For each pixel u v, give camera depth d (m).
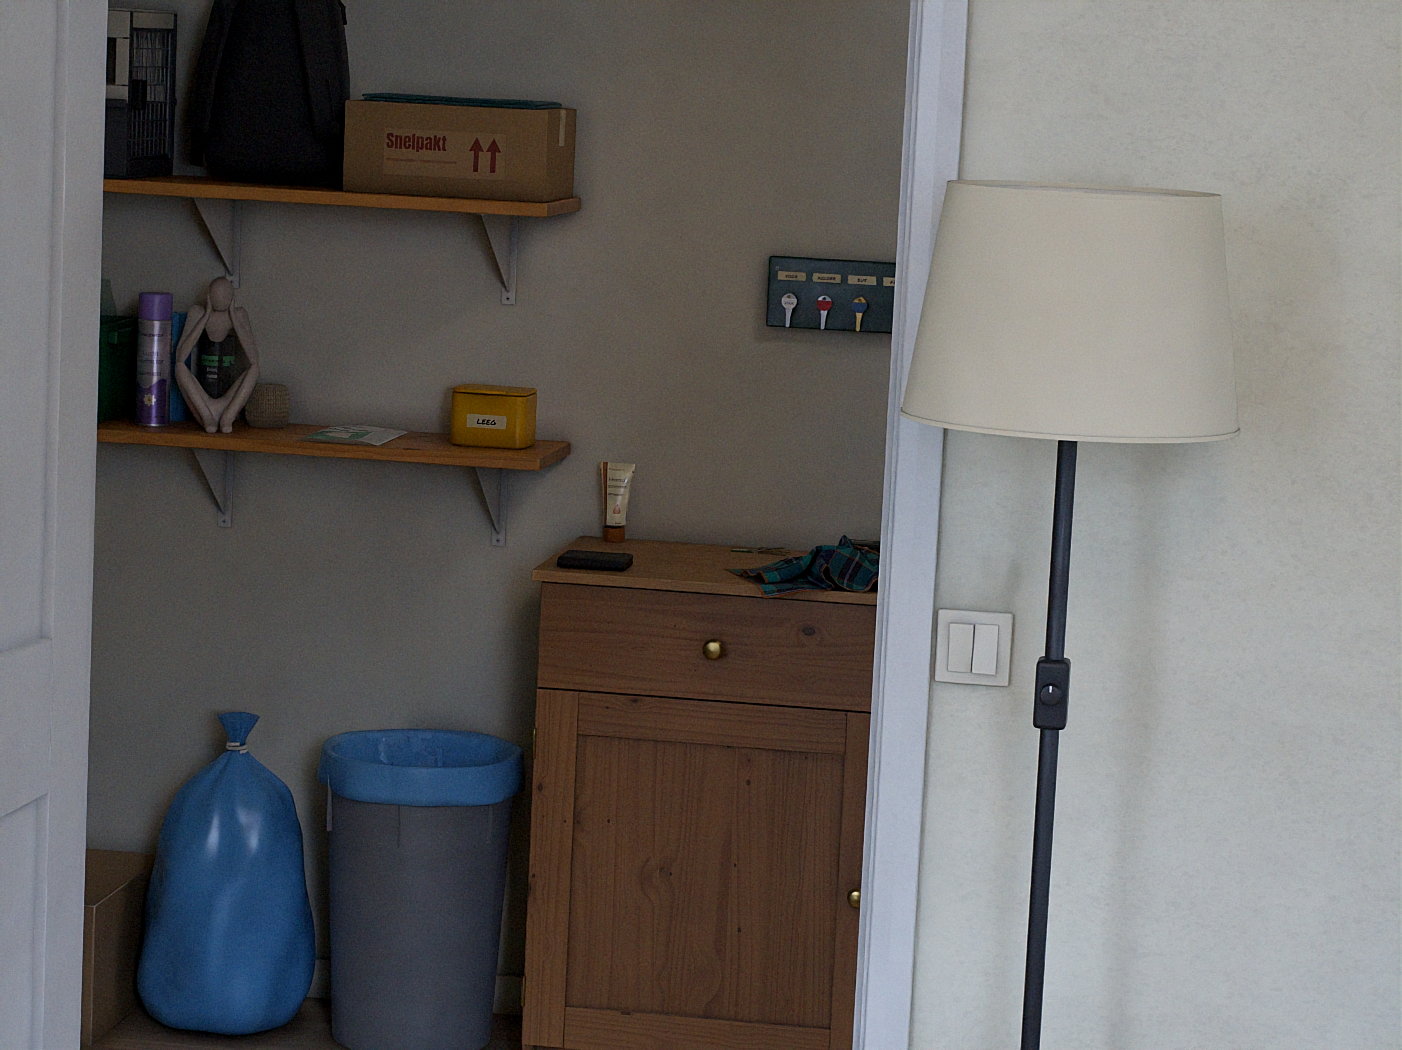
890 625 4.104
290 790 6.396
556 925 5.900
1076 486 4.063
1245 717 4.066
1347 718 4.048
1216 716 4.071
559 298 6.213
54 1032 4.250
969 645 4.088
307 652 6.360
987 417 3.716
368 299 6.264
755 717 5.807
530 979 5.919
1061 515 3.868
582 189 6.183
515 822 6.340
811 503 6.190
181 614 6.387
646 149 6.158
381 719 6.354
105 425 6.138
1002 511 4.079
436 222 6.229
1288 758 4.064
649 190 6.166
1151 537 4.057
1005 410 3.708
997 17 4.012
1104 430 3.688
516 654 6.303
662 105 6.145
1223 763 4.076
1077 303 3.689
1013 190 3.715
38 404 4.092
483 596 6.299
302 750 6.384
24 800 4.103
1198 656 4.065
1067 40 4.003
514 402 6.061
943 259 3.793
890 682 4.111
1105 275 3.689
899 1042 4.159
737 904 5.858
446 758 6.293
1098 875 4.113
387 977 6.052
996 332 3.717
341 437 6.080
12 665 4.038
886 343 6.136
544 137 5.903
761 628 5.787
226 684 6.390
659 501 6.230
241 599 6.366
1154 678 4.076
